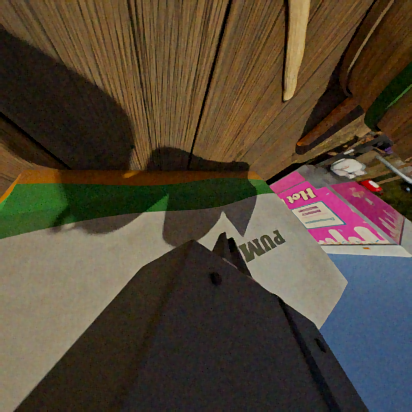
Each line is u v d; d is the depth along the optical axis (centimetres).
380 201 219.4
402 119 11.5
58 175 16.9
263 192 32.5
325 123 23.7
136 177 21.2
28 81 9.2
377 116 12.9
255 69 12.7
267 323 5.1
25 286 10.2
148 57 9.8
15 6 6.7
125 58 9.5
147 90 11.8
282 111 19.0
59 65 8.9
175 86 12.1
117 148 16.9
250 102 16.0
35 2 6.7
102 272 12.4
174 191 22.1
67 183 16.6
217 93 13.8
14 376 8.0
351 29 11.8
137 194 19.1
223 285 5.0
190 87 12.5
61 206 14.6
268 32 10.4
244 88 14.1
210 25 9.2
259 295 6.3
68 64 9.0
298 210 213.5
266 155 31.3
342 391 5.0
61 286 10.9
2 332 8.7
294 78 13.7
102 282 12.0
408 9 9.0
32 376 8.2
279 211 29.6
